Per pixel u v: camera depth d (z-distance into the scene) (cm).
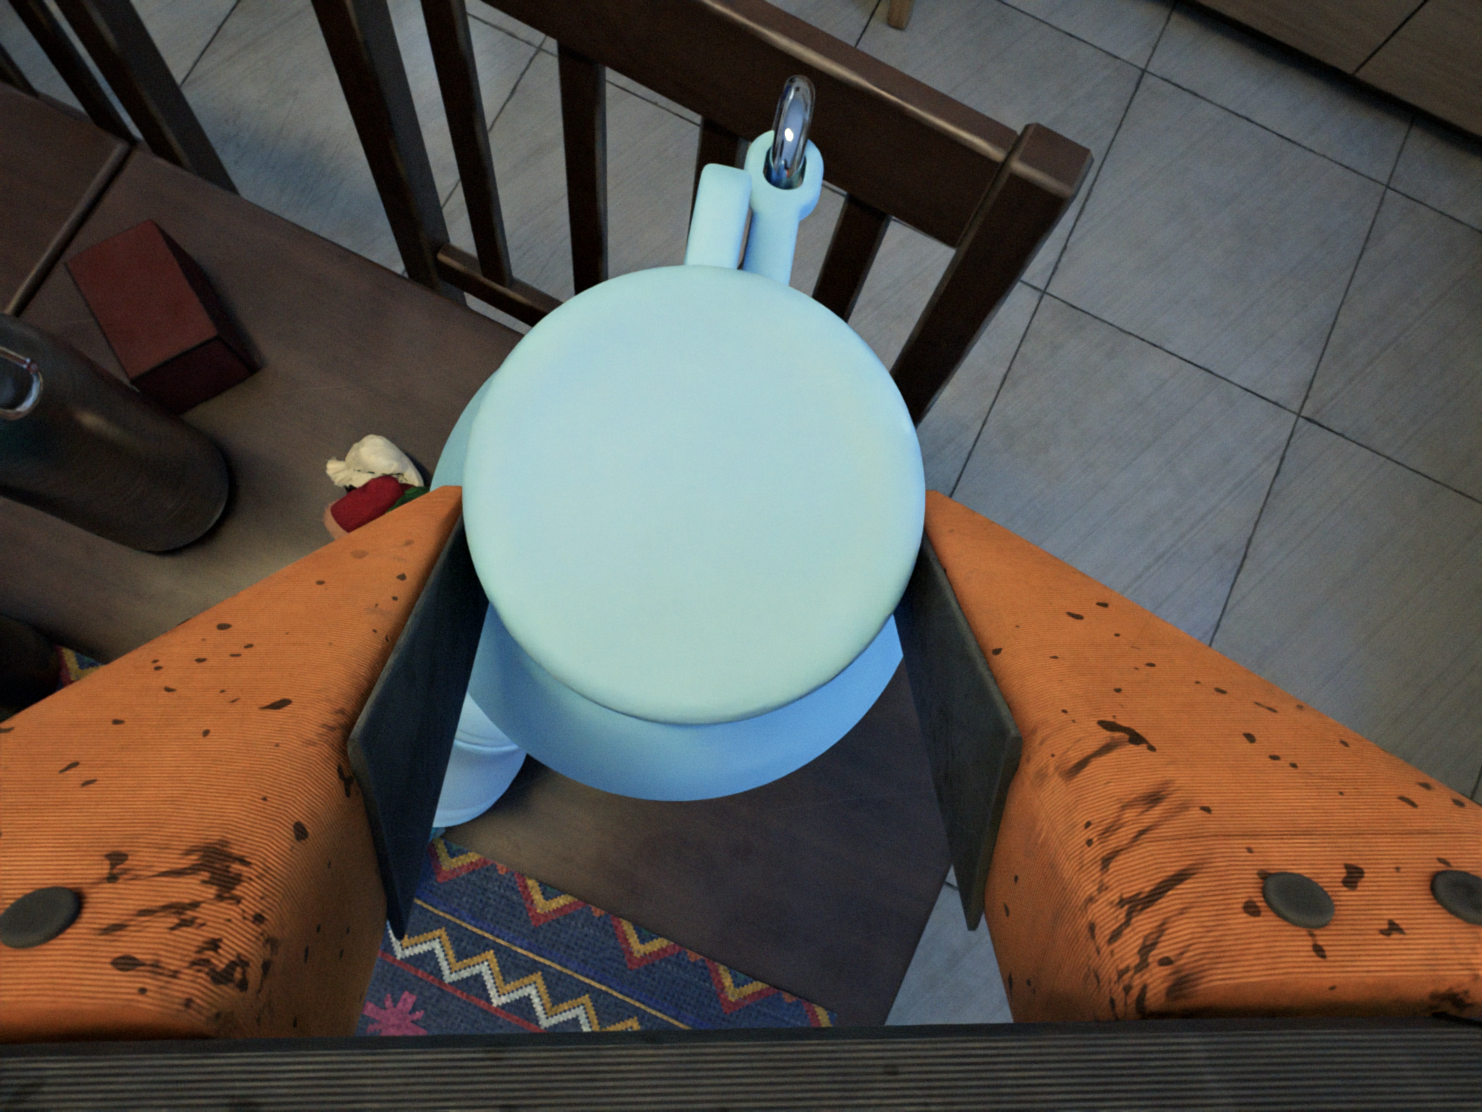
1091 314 143.5
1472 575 140.6
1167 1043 5.1
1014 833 8.7
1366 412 143.8
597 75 52.3
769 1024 52.1
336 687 8.8
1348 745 8.4
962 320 53.8
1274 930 6.6
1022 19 151.1
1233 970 6.4
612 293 11.1
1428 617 139.0
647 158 142.5
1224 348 143.9
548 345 11.0
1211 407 142.2
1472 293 148.5
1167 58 151.7
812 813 54.6
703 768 15.6
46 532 54.2
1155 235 146.3
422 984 51.4
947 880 128.0
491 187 66.8
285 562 54.9
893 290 141.8
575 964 52.0
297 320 57.3
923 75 148.1
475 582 12.6
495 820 53.3
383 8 57.5
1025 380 140.8
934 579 11.3
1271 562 138.8
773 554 11.1
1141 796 7.8
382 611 10.0
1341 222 148.9
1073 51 150.7
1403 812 7.6
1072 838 7.7
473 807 42.8
